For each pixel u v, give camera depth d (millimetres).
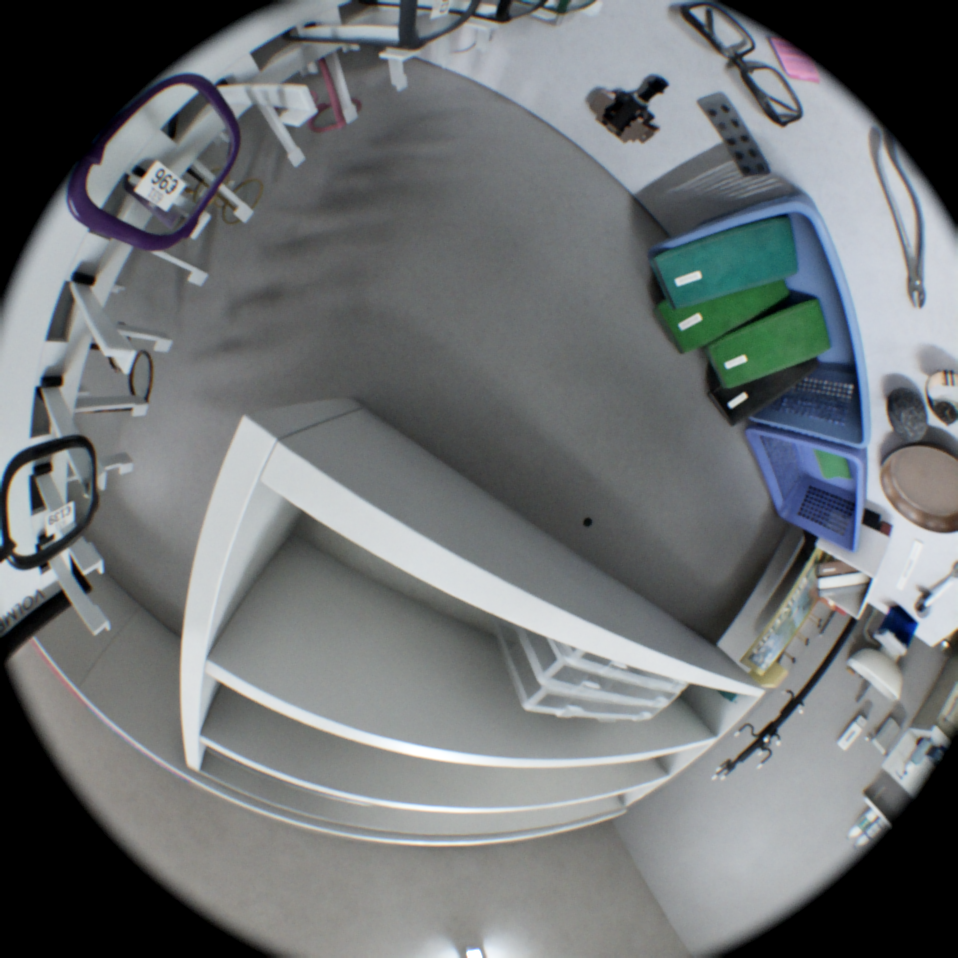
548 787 331
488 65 139
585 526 385
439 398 299
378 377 279
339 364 265
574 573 262
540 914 526
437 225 244
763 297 232
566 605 165
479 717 237
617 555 414
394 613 303
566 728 285
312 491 108
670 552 445
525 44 95
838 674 971
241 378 240
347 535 116
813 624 1102
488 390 308
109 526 214
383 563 329
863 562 281
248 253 200
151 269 154
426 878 658
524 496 352
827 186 70
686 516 431
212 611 107
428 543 125
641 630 229
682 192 213
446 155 215
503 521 259
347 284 243
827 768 567
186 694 114
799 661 1318
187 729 122
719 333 290
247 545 130
